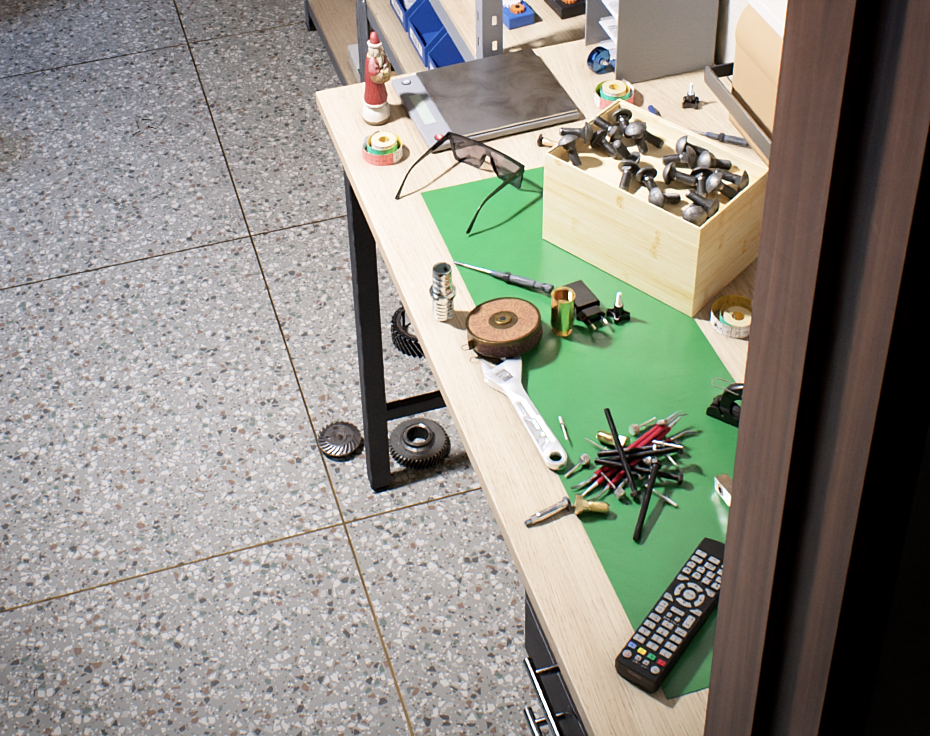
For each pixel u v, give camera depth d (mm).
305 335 3362
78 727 2595
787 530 943
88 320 3430
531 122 2409
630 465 1815
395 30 3399
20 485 3040
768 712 1048
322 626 2741
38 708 2627
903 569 915
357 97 2512
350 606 2774
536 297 2095
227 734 2573
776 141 869
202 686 2650
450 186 2305
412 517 2936
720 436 1875
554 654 1656
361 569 2841
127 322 3419
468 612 2754
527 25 2750
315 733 2568
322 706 2609
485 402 1939
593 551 1742
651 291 2083
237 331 3381
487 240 2199
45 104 4145
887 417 818
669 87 2500
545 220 2173
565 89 2507
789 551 955
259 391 3227
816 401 882
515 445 1878
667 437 1877
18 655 2716
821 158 798
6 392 3254
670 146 2154
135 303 3470
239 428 3143
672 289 2052
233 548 2892
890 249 767
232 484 3021
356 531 2914
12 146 3991
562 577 1714
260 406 3192
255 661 2687
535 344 1996
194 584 2827
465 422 1912
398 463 3049
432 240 2205
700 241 1979
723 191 2040
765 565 977
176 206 3756
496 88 2482
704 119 2423
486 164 2349
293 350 3325
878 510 861
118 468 3067
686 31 2488
